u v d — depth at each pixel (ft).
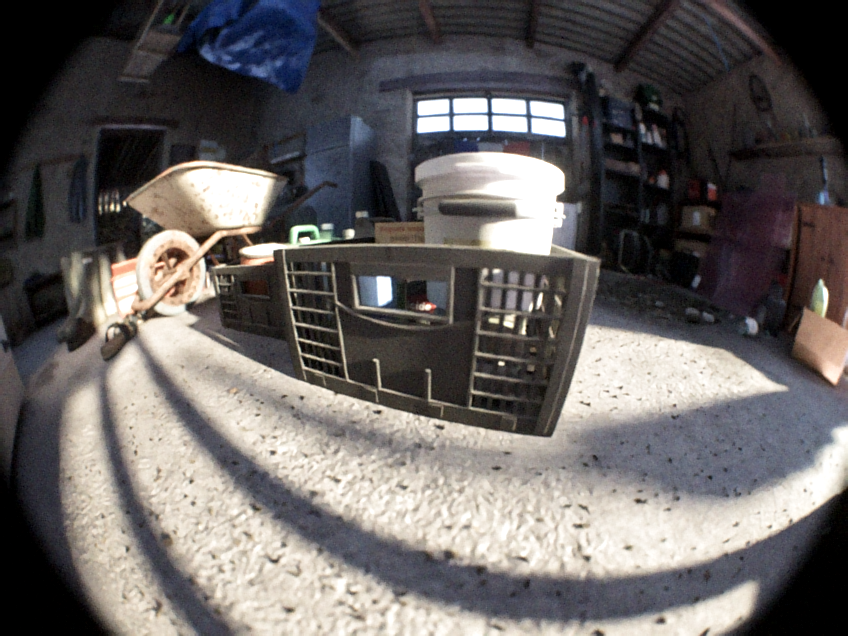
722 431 0.643
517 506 0.632
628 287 3.786
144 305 1.650
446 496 0.690
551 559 0.437
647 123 5.318
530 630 0.248
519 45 5.546
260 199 2.928
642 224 6.667
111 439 0.511
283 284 1.072
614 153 6.322
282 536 0.487
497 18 4.526
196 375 1.199
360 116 8.128
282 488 0.654
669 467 0.608
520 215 0.855
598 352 1.588
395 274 0.877
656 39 2.230
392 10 4.457
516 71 6.149
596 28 3.263
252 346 1.637
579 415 1.013
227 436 0.818
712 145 3.753
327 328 1.084
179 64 3.354
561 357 0.779
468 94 7.658
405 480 0.750
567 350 0.764
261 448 0.803
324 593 0.351
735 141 2.563
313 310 1.064
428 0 3.838
